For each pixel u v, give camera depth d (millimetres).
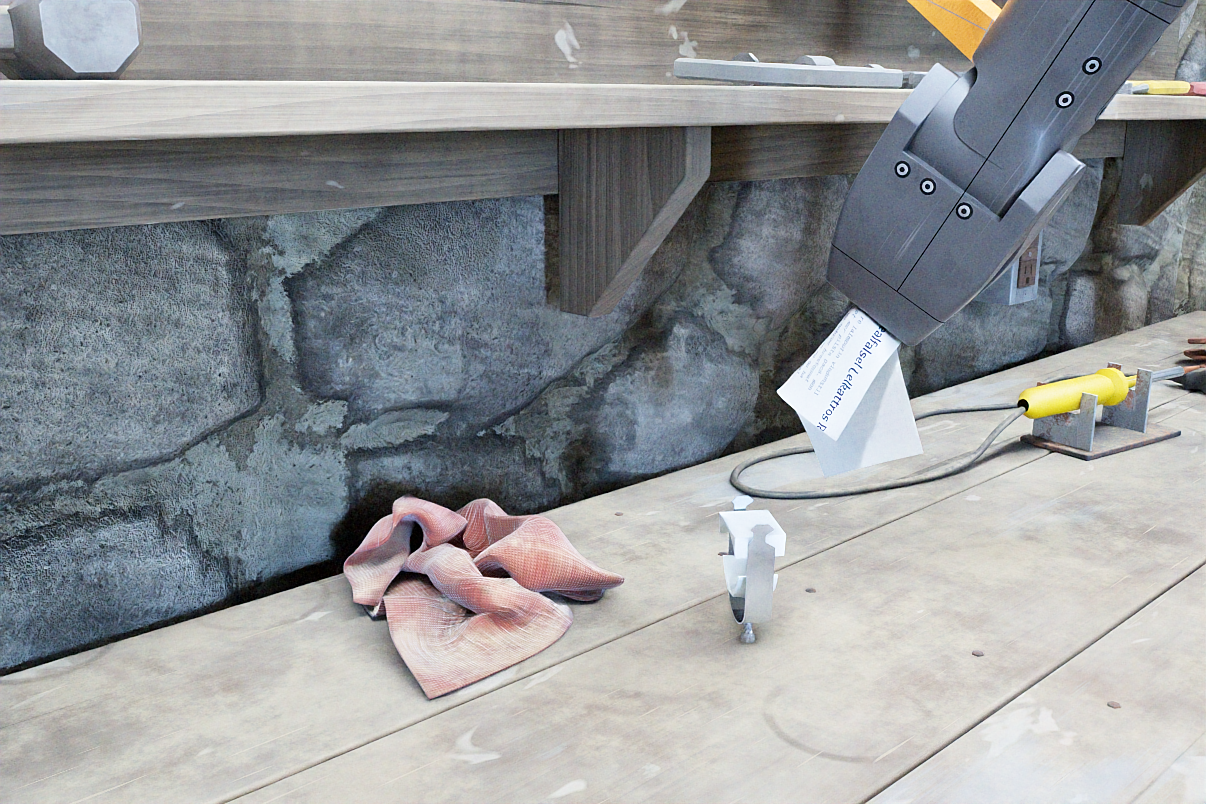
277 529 718
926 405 1107
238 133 446
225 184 599
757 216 944
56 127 399
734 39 841
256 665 595
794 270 983
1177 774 493
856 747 518
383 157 661
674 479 891
